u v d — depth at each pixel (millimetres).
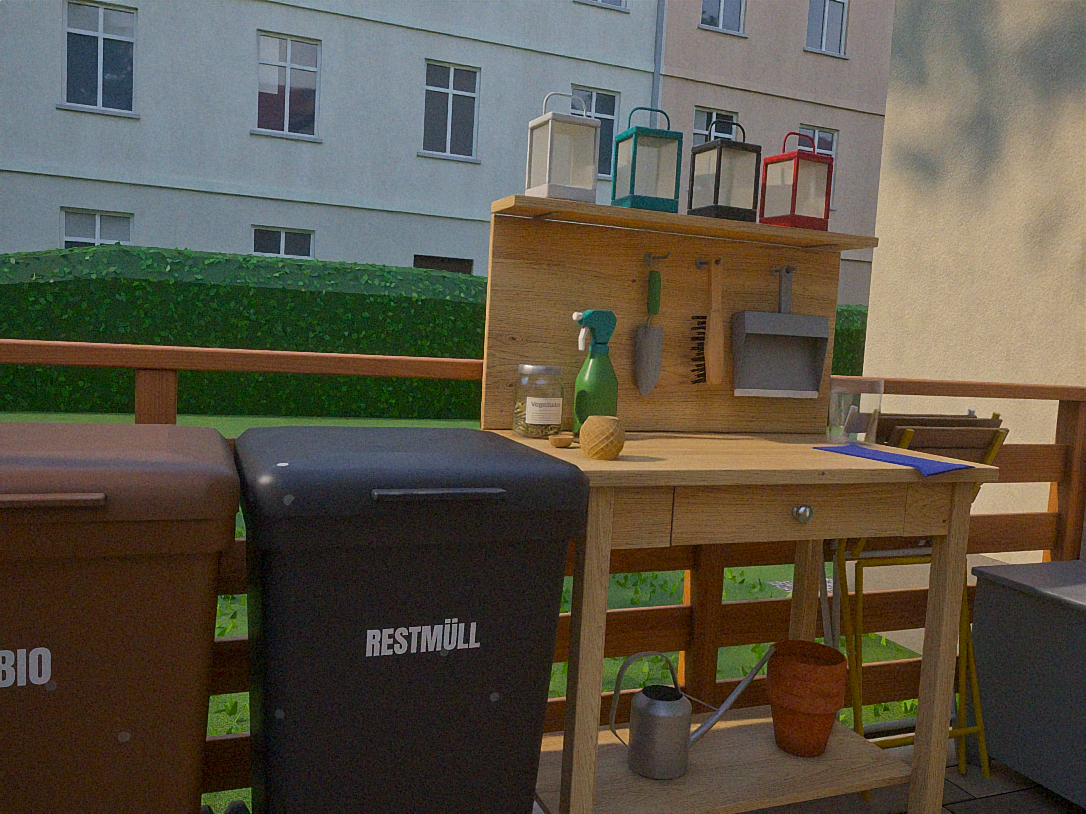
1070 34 2667
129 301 8914
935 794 1762
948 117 3092
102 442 1186
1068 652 2080
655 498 1465
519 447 1415
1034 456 2523
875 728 2209
